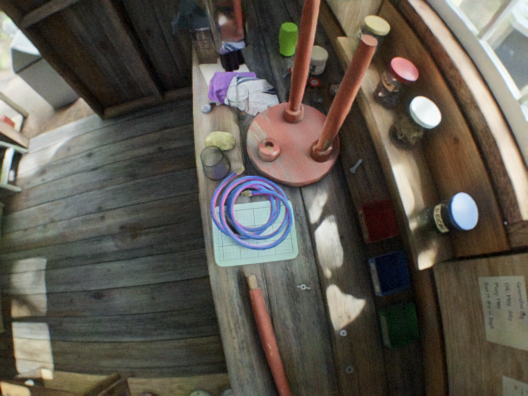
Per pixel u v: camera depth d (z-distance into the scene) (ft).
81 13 2.974
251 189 2.392
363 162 2.512
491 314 1.194
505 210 1.102
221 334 2.042
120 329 4.508
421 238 1.590
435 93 1.469
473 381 1.287
